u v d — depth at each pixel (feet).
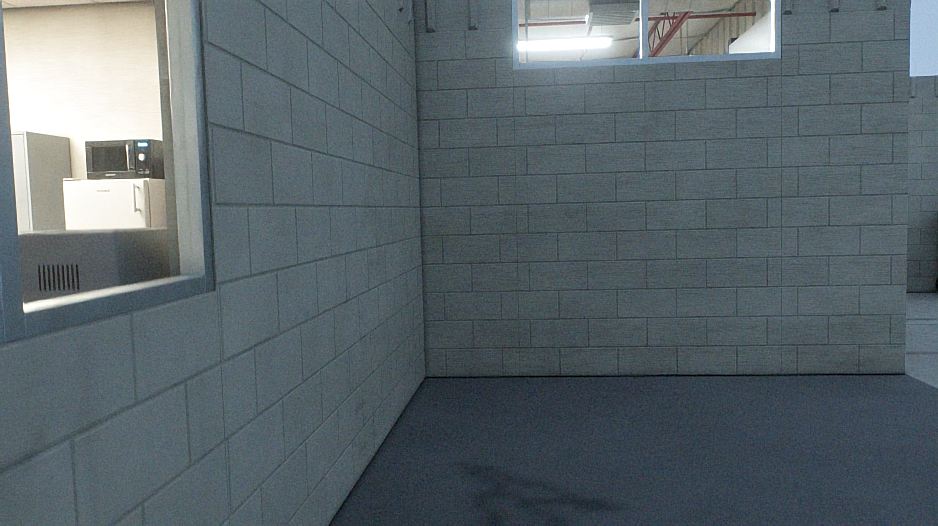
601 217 16.281
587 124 16.160
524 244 16.471
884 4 15.387
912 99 29.144
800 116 15.762
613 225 16.271
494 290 16.605
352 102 10.584
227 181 6.218
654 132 16.049
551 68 16.141
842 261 15.904
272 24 7.378
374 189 11.917
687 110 15.962
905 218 15.728
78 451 4.135
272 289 7.224
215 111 6.012
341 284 9.781
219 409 5.970
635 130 16.081
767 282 16.078
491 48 16.220
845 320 15.989
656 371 16.423
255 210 6.827
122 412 4.592
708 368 16.319
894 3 15.441
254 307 6.754
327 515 8.921
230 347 6.209
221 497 5.973
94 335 4.307
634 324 16.389
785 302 16.071
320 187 8.915
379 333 12.067
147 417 4.871
